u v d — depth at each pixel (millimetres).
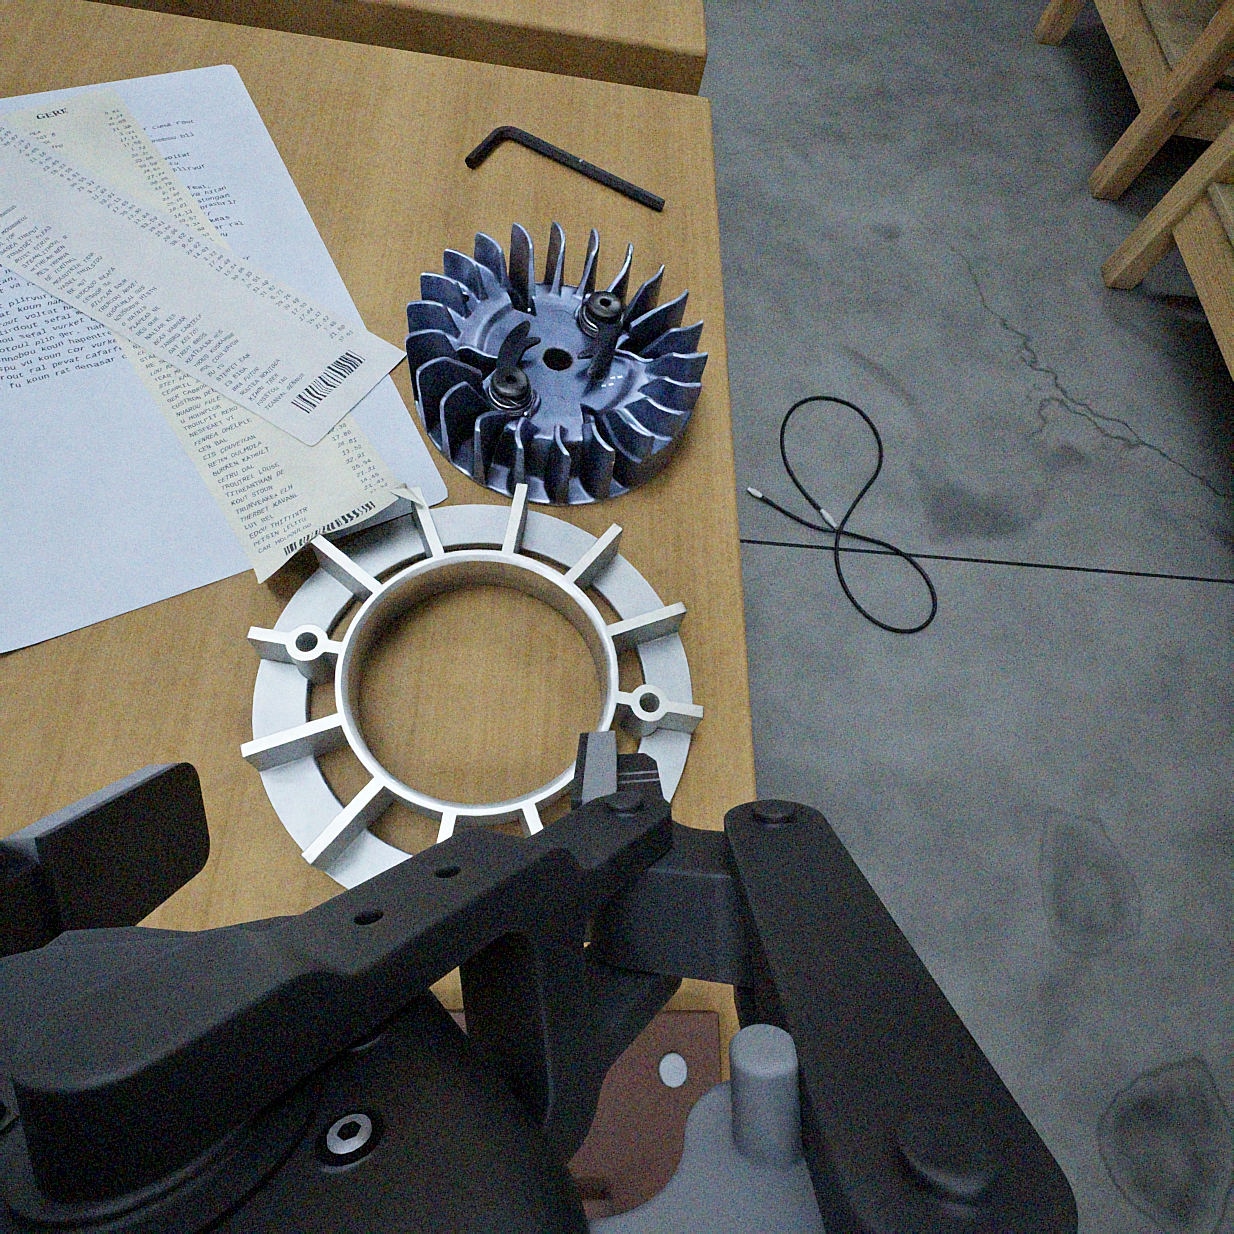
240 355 292
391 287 318
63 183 314
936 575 1270
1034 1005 1012
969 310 1544
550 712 254
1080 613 1280
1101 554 1337
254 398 285
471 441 289
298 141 345
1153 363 1557
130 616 247
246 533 263
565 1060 74
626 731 251
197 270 305
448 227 336
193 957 52
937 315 1525
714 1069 211
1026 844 1102
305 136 347
